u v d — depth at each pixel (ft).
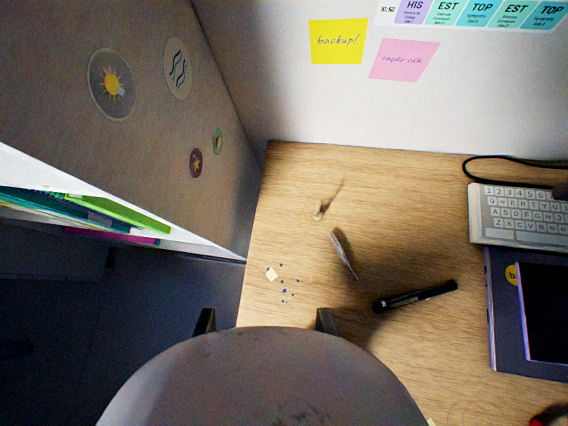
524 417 1.573
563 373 1.554
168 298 4.392
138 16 0.882
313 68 1.465
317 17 1.188
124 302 4.449
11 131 0.563
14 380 4.297
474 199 1.870
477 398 1.621
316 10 1.159
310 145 2.181
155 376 0.185
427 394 1.652
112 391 4.104
